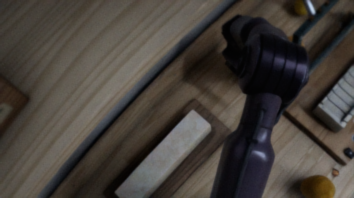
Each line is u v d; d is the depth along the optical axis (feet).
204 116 2.498
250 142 1.002
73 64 0.898
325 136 2.436
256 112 0.991
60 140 0.879
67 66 0.898
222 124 2.488
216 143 2.477
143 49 0.894
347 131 2.434
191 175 2.516
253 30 1.023
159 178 2.289
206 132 2.391
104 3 0.913
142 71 0.929
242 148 1.015
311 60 2.492
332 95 2.382
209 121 2.493
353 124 2.437
